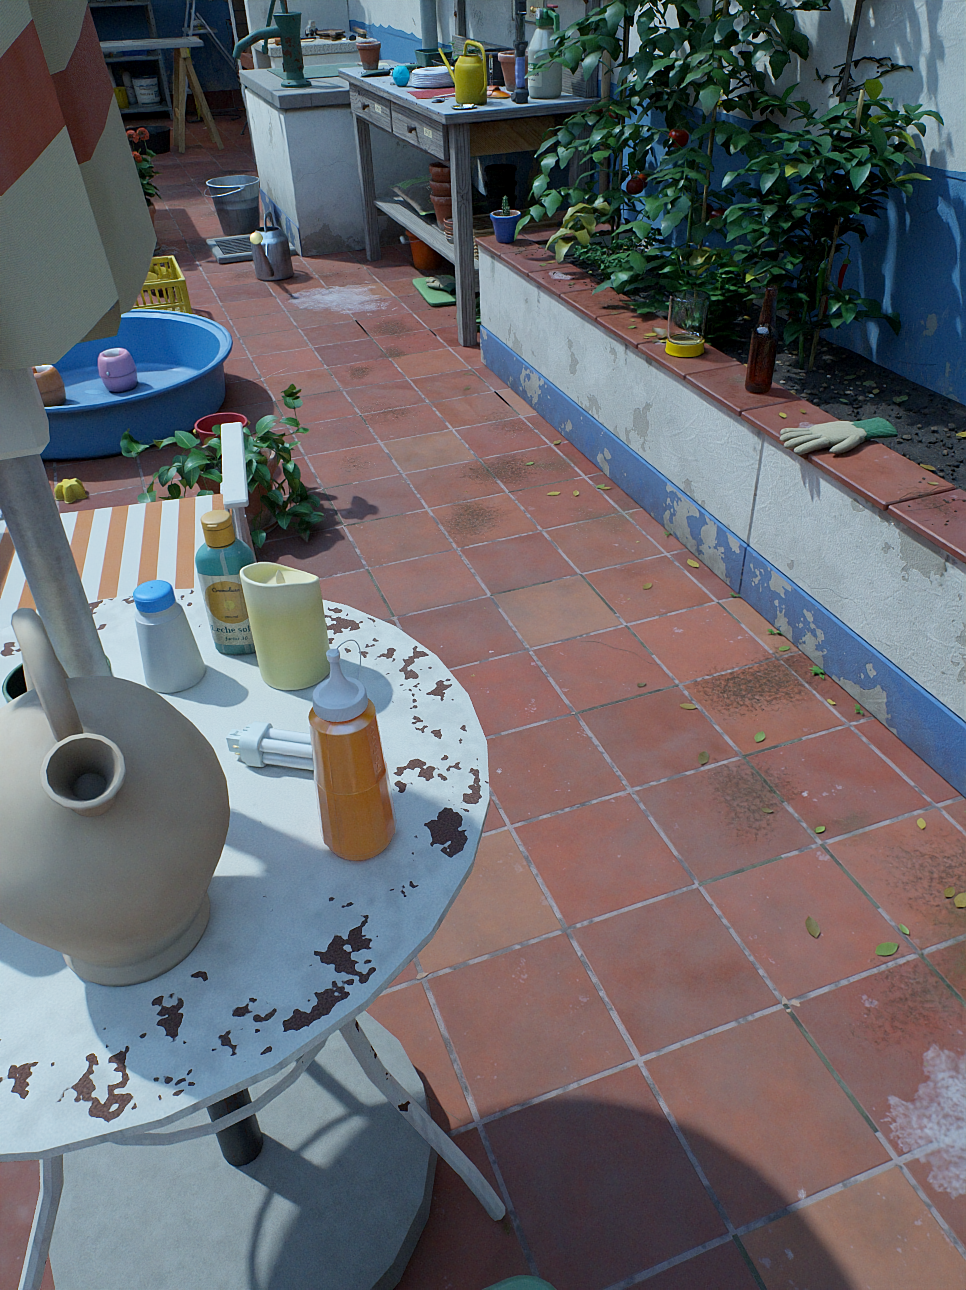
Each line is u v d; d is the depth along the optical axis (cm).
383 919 77.6
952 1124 136.4
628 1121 137.8
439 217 427.1
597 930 163.7
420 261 481.9
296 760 90.7
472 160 488.7
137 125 866.3
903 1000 151.8
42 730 62.9
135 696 67.0
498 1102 140.5
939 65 220.7
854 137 222.8
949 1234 125.6
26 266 58.2
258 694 101.2
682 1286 121.5
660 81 278.9
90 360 379.8
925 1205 128.2
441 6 480.8
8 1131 65.1
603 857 176.4
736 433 228.2
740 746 198.9
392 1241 120.8
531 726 206.0
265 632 97.5
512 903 168.7
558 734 203.6
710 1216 127.7
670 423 255.5
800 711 207.0
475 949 161.4
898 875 171.2
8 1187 133.8
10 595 186.0
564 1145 135.4
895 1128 136.2
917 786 188.5
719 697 211.6
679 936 162.2
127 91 891.7
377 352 392.1
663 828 181.6
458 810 86.9
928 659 186.1
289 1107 133.7
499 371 363.4
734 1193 129.9
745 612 237.2
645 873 173.1
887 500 186.3
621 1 248.8
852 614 204.0
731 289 257.6
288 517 263.7
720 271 259.8
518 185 444.2
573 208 316.3
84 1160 129.1
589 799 188.2
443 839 84.2
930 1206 128.2
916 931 161.9
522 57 346.7
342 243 512.8
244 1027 70.5
